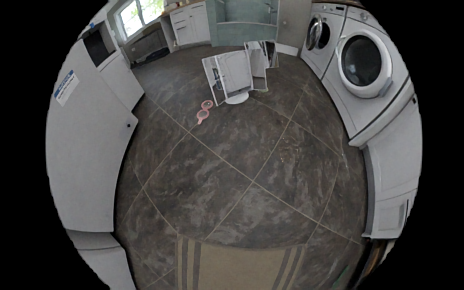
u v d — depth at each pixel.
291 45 0.977
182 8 0.612
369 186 0.314
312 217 0.342
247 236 0.338
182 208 0.392
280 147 0.500
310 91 0.702
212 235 0.342
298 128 0.544
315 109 0.611
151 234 0.316
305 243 0.287
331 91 0.642
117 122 0.392
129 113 0.479
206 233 0.346
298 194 0.399
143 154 0.508
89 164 0.194
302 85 0.734
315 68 0.810
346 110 0.496
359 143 0.428
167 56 1.337
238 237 0.338
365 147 0.411
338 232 0.266
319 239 0.280
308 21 0.532
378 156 0.253
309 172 0.437
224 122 0.572
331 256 0.199
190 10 0.683
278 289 0.161
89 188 0.166
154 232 0.324
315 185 0.407
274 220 0.361
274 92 0.676
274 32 0.918
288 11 0.511
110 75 0.312
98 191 0.227
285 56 1.052
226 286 0.201
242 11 0.943
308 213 0.354
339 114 0.601
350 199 0.334
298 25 0.654
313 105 0.628
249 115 0.588
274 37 0.993
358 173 0.389
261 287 0.187
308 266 0.212
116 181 0.384
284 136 0.525
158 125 0.592
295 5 0.385
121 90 0.470
